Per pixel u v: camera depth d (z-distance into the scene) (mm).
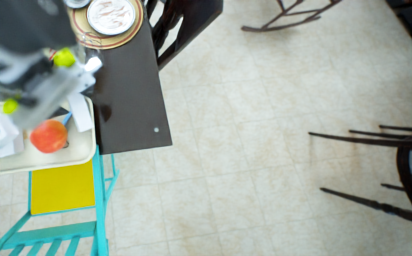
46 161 327
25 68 150
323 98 1204
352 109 1183
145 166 1068
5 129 281
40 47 105
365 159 1090
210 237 964
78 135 341
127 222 982
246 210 1004
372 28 1375
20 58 118
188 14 405
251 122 1152
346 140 945
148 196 1021
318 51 1311
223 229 976
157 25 626
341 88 1226
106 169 1061
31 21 81
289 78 1245
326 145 1113
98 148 355
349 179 1056
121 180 1044
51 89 141
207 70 1258
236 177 1054
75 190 511
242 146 1107
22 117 136
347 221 992
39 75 163
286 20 1391
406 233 977
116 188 1032
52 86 141
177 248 949
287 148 1105
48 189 511
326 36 1350
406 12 1350
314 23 1384
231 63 1276
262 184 1044
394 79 1249
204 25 325
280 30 1363
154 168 1065
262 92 1213
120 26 458
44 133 261
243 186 1040
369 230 980
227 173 1060
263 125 1146
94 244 338
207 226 979
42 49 110
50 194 508
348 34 1357
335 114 1172
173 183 1042
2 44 100
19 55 118
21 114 137
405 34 1361
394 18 1405
